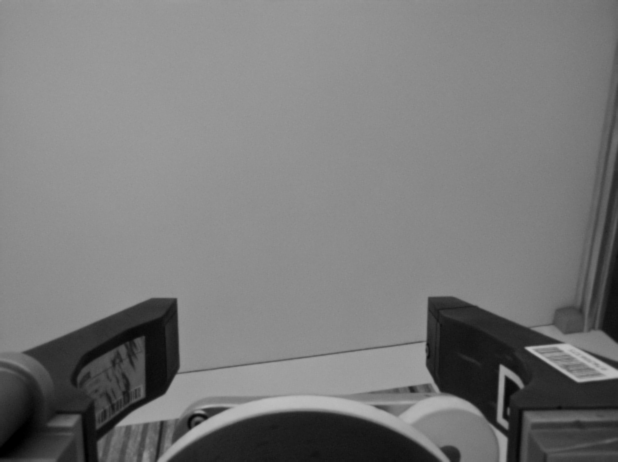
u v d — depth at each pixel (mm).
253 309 678
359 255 674
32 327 639
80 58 540
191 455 69
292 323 695
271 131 598
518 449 105
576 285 746
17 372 97
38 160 570
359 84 595
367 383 661
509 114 636
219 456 65
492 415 144
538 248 713
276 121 595
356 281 687
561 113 646
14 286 617
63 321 643
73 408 103
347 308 699
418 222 670
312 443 64
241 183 615
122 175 590
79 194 590
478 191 667
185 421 82
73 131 565
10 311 627
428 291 710
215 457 65
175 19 541
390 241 673
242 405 77
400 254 682
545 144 658
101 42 538
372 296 699
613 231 687
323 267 672
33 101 548
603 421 100
